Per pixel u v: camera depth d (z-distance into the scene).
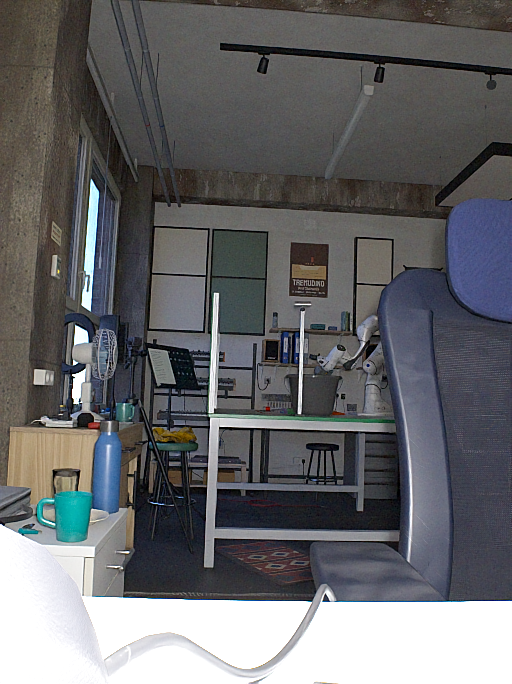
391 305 0.774
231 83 4.299
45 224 2.508
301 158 5.620
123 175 5.732
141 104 3.987
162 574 2.928
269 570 3.061
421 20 3.030
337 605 0.297
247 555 3.344
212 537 3.035
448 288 0.797
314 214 6.277
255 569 3.059
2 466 2.327
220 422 3.091
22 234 2.415
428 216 6.285
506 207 0.782
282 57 3.937
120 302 5.778
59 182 2.681
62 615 0.075
